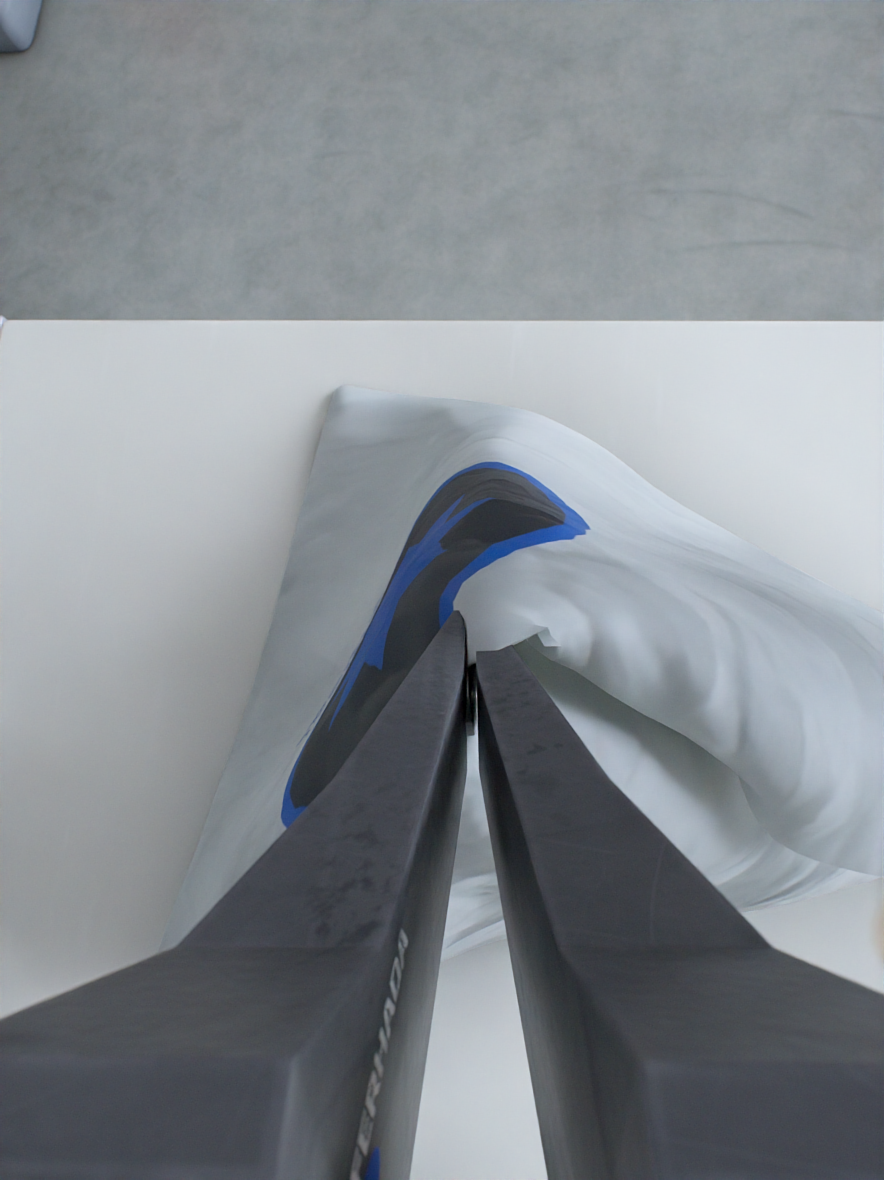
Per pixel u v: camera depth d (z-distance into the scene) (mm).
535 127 1194
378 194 1210
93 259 1263
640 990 56
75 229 1280
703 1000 54
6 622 330
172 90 1307
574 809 80
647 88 1180
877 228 1085
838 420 297
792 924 266
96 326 353
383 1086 72
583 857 74
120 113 1314
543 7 1235
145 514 331
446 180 1198
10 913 305
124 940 297
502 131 1201
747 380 305
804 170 1117
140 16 1349
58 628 326
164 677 315
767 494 295
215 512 327
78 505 337
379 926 69
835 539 289
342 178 1226
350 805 82
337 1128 57
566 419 313
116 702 316
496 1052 271
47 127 1330
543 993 77
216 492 328
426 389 324
